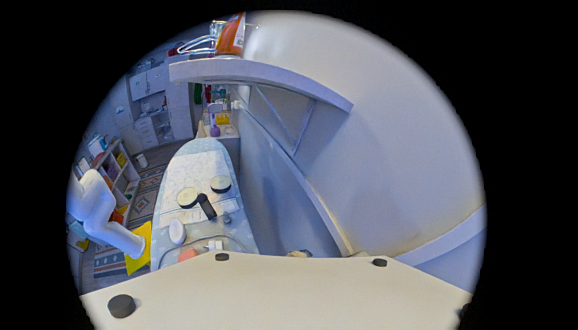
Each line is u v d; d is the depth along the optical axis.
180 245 0.296
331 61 0.081
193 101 1.576
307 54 0.100
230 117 1.065
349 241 0.196
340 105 0.106
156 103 1.054
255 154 0.568
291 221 0.387
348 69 0.073
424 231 0.075
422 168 0.064
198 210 0.376
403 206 0.099
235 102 0.635
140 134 1.177
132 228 0.893
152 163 1.493
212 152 0.563
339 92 0.114
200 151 0.554
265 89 0.300
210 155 0.547
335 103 0.103
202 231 0.346
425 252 0.069
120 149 0.587
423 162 0.061
